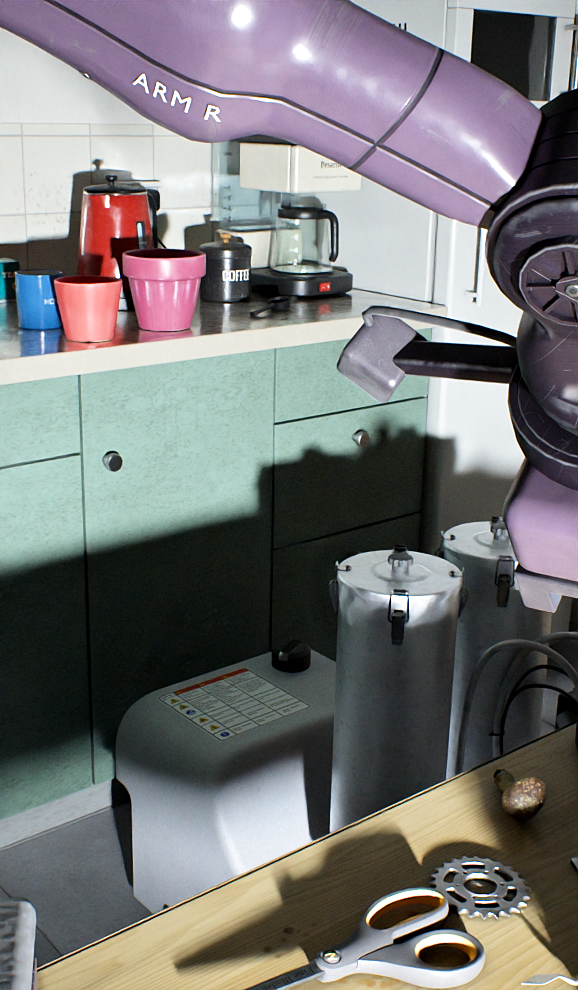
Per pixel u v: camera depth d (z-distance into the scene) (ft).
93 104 7.982
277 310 7.355
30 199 7.853
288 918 2.722
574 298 0.977
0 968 1.708
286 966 2.569
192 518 6.968
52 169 7.897
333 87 0.950
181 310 6.593
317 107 0.969
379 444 7.785
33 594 6.419
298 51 0.939
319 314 7.282
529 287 0.986
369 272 8.269
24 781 6.696
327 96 0.957
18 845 7.007
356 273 8.376
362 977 2.541
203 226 8.756
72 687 6.738
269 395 7.096
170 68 0.948
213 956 2.595
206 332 6.626
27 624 6.443
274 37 0.924
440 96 0.948
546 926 2.712
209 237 8.814
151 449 6.660
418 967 2.507
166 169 8.438
